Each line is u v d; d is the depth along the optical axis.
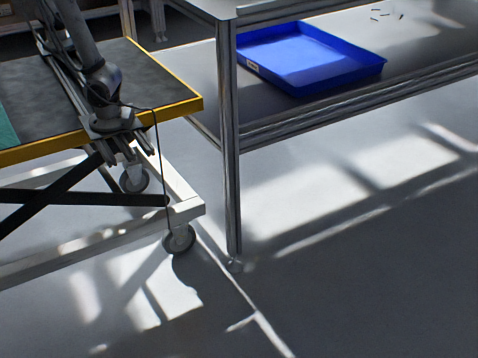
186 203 1.765
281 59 2.007
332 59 1.994
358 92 1.739
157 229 1.713
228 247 1.756
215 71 1.938
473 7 2.456
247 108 1.694
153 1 3.454
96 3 3.573
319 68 1.930
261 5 1.340
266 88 1.810
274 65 1.963
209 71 1.939
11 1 3.365
